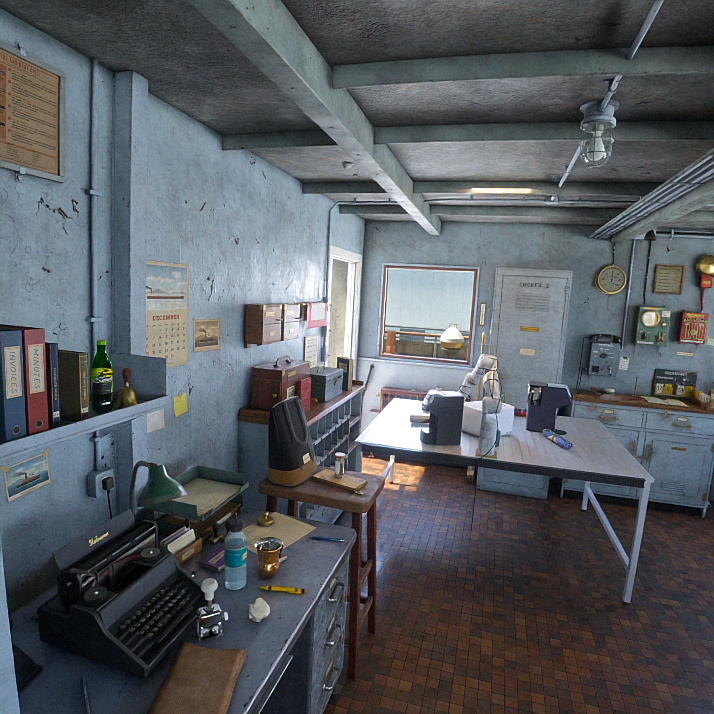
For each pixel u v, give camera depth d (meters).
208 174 2.145
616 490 3.896
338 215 3.894
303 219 3.222
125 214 1.614
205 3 0.941
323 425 2.908
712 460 3.663
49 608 1.116
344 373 3.425
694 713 1.854
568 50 1.276
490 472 4.099
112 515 1.756
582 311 4.197
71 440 1.549
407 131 1.974
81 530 1.616
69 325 1.503
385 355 4.748
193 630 1.237
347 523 3.408
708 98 1.486
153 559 1.305
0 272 1.265
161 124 1.816
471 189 2.862
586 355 4.229
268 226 2.750
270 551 1.457
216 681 1.052
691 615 2.499
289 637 1.237
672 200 2.478
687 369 4.008
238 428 2.628
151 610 1.197
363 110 1.827
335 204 3.644
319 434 2.898
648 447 3.788
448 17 1.165
